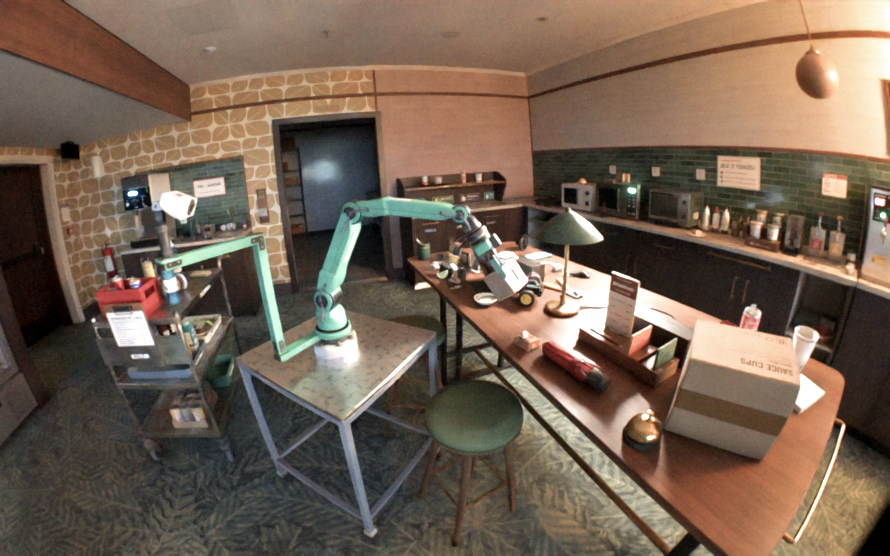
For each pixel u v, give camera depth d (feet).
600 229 8.699
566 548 2.520
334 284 3.550
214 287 10.305
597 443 1.625
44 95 4.257
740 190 5.227
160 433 4.038
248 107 11.376
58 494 2.550
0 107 3.587
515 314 3.628
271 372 3.375
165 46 6.840
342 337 3.750
